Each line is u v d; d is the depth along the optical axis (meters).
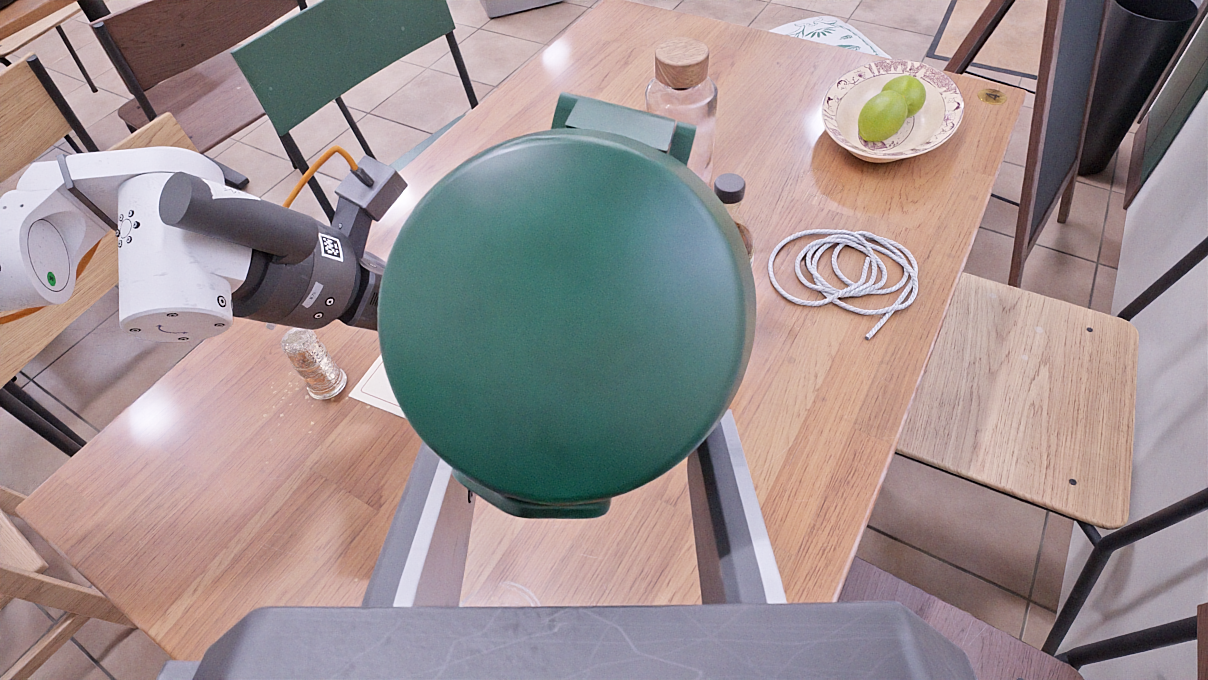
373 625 0.091
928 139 0.893
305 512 0.650
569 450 0.102
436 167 0.976
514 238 0.100
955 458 0.956
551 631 0.090
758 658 0.086
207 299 0.426
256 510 0.655
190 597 0.604
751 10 2.723
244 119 1.637
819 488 0.631
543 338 0.099
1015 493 0.920
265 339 0.793
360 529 0.636
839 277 0.787
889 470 1.440
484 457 0.104
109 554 0.635
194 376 0.765
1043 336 1.077
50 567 1.424
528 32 2.728
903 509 1.384
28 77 1.206
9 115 1.198
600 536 0.616
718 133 0.982
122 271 0.419
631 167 0.101
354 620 0.091
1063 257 1.784
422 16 1.393
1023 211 1.431
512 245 0.099
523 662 0.086
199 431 0.717
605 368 0.099
